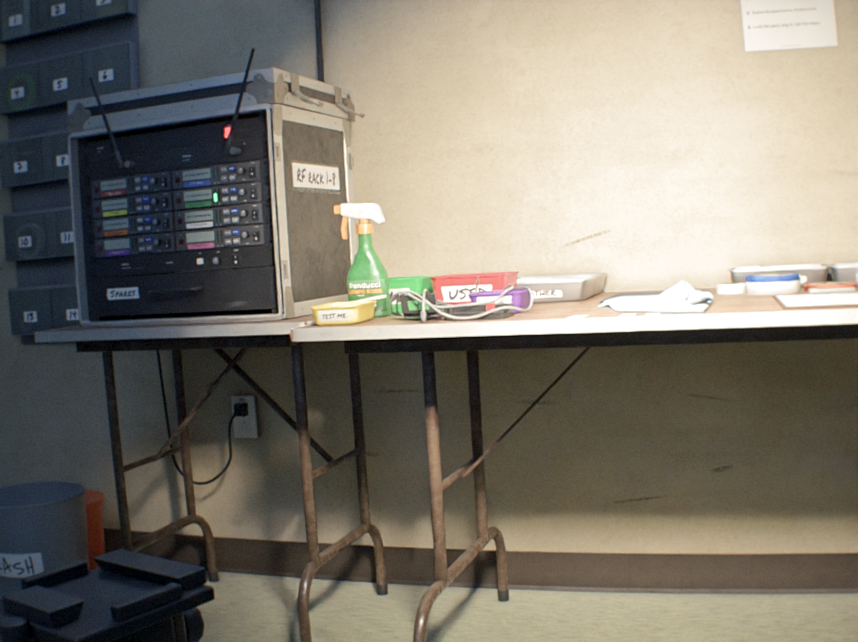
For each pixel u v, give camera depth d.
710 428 2.359
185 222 2.174
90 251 2.268
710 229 2.317
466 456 2.564
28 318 2.917
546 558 2.517
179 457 2.843
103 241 2.250
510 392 2.511
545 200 2.438
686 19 2.286
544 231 2.446
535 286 2.119
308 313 2.198
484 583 2.577
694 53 2.288
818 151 2.218
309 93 2.242
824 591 2.295
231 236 2.140
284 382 2.710
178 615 0.493
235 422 2.741
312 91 2.257
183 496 2.851
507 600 2.466
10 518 2.299
